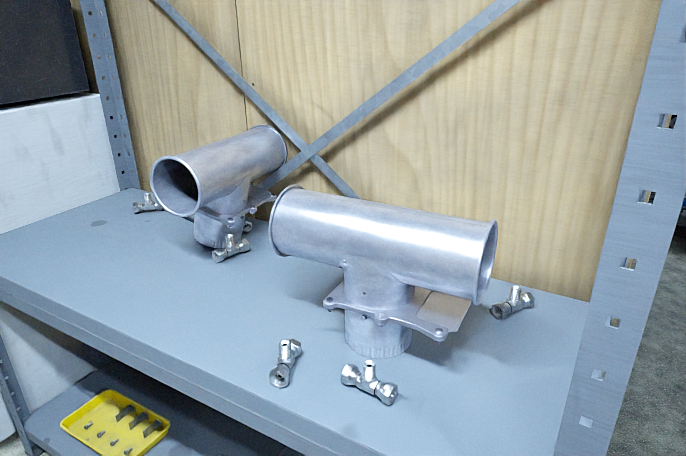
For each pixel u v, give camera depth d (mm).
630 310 356
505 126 832
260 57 1036
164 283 904
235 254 1006
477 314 806
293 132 1029
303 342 743
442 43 804
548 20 742
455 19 809
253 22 1012
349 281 681
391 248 623
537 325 777
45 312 891
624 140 750
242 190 975
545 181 832
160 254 1009
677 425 1335
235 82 1058
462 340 744
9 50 1092
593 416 402
